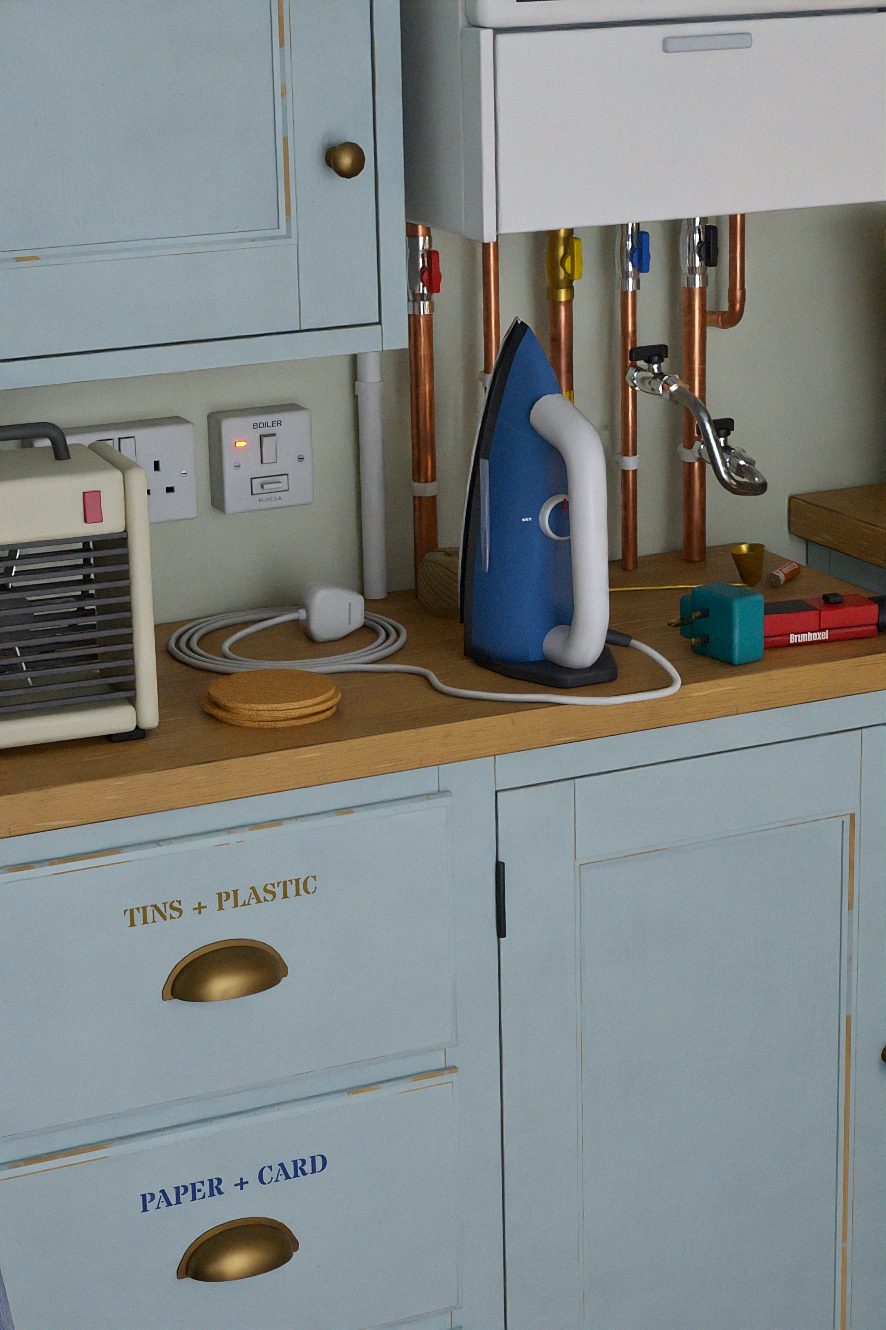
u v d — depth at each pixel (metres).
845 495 2.812
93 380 2.274
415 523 2.605
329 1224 2.331
